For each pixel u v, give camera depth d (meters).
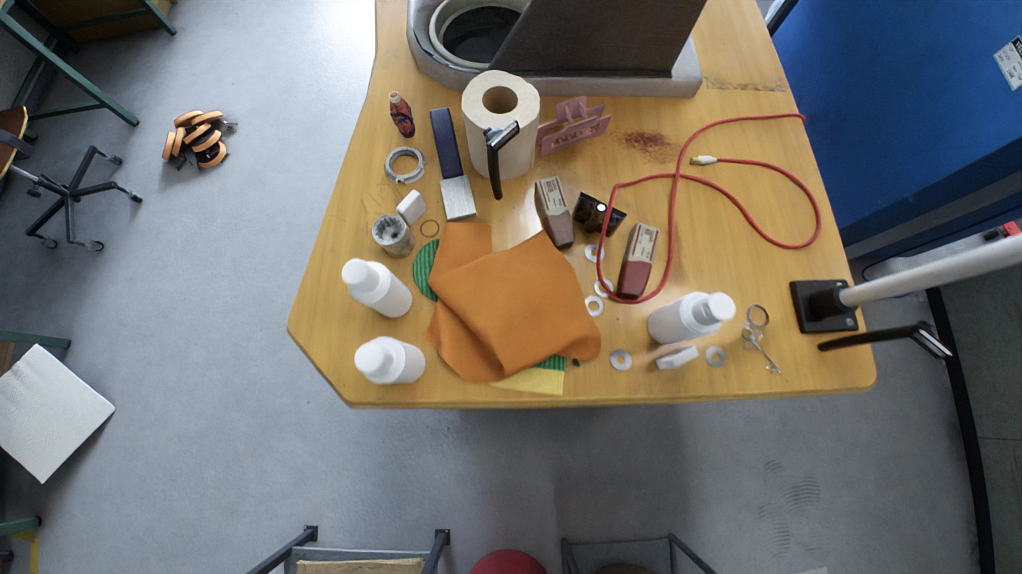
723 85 0.529
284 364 1.295
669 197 0.474
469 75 0.498
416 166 0.490
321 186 1.506
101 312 1.354
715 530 1.129
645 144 0.498
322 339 0.424
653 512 1.149
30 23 1.580
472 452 1.209
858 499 1.141
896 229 0.920
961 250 1.404
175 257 1.420
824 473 1.170
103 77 1.734
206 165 1.530
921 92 0.776
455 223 0.457
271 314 1.349
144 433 1.221
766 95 0.525
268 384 1.274
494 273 0.419
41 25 1.587
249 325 1.337
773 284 0.439
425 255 0.449
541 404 0.407
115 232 1.458
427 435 1.225
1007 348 1.048
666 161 0.490
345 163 0.493
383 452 1.209
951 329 1.247
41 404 1.121
